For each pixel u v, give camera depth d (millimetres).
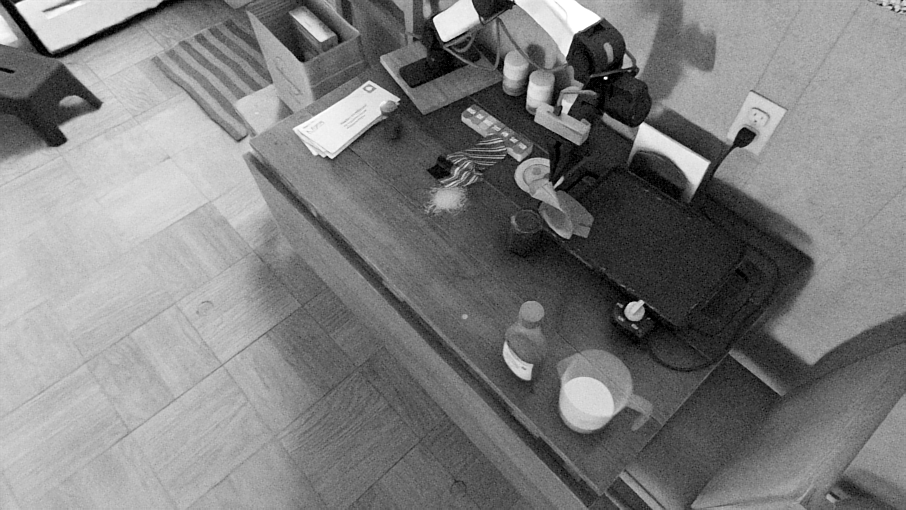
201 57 2619
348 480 1638
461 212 1201
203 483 1645
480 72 1403
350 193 1235
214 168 2274
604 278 1064
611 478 916
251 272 2014
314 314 1921
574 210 1121
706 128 1130
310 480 1641
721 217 1179
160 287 1990
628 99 927
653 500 1155
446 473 1642
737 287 1093
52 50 2564
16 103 2195
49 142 2332
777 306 1276
